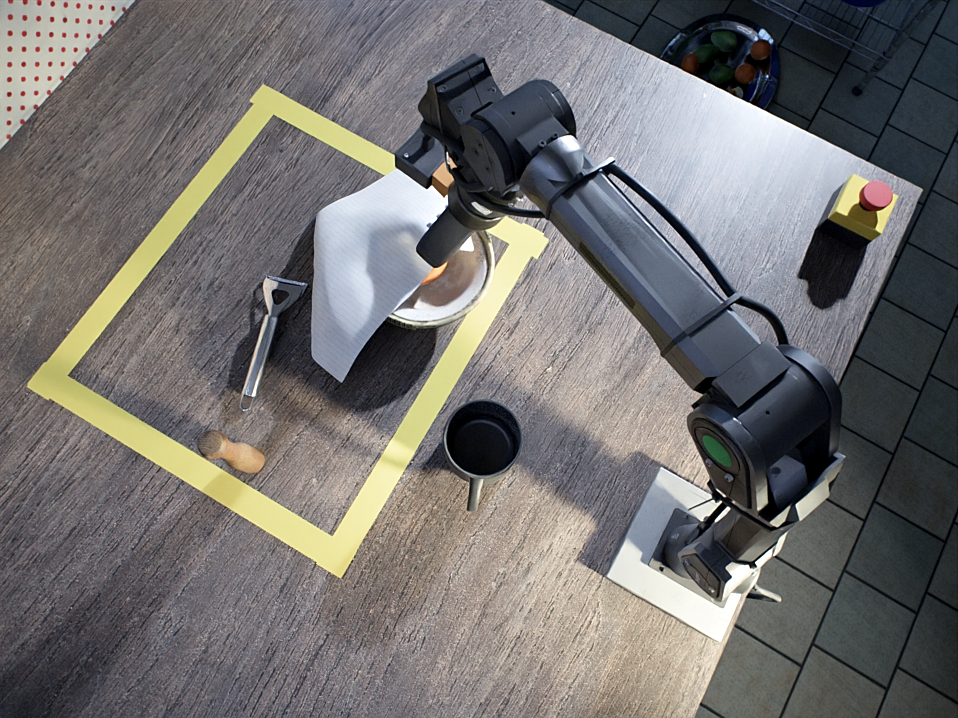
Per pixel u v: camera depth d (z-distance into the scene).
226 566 0.797
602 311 0.903
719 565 0.629
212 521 0.810
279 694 0.762
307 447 0.838
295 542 0.807
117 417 0.838
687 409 0.871
